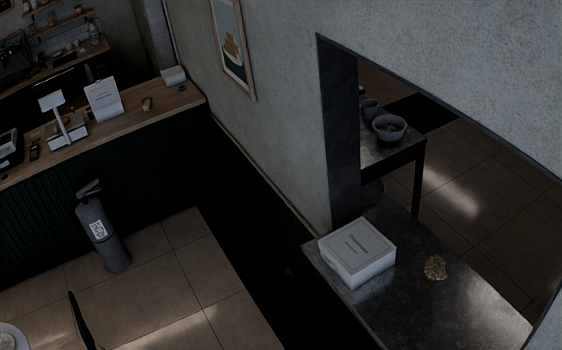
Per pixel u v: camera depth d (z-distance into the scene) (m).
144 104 3.085
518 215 3.054
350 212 1.944
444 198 3.323
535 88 0.714
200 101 3.130
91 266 3.238
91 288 3.062
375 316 1.584
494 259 2.791
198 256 3.205
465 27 0.818
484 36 0.781
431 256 1.678
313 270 2.426
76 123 2.922
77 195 2.769
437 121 4.130
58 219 3.050
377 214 1.992
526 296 2.500
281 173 2.299
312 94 1.604
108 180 3.105
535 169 3.411
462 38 0.841
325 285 2.336
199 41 2.742
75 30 4.658
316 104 1.608
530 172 3.393
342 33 1.255
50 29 4.302
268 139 2.270
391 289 1.667
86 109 3.278
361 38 1.180
